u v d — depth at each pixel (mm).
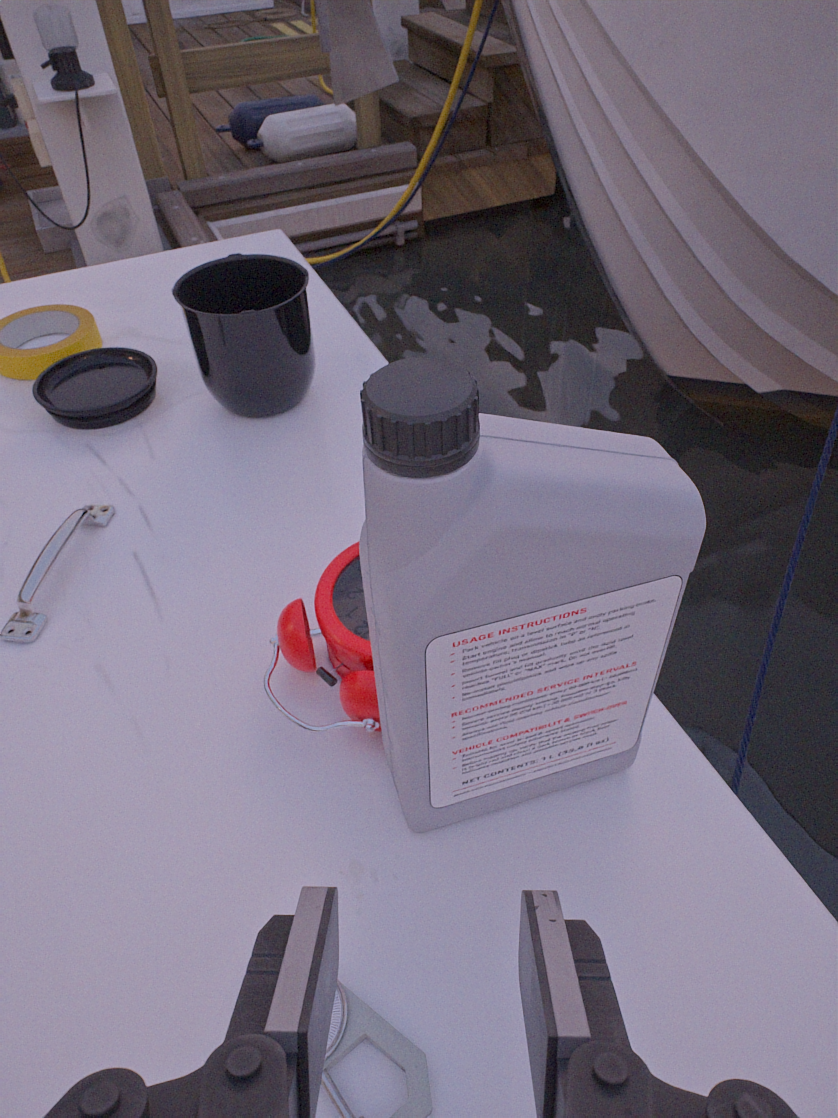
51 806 442
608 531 295
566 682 361
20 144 3193
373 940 387
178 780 452
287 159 2906
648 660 369
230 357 648
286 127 2831
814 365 1831
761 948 379
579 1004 125
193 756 463
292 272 689
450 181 2969
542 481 278
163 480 649
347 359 778
